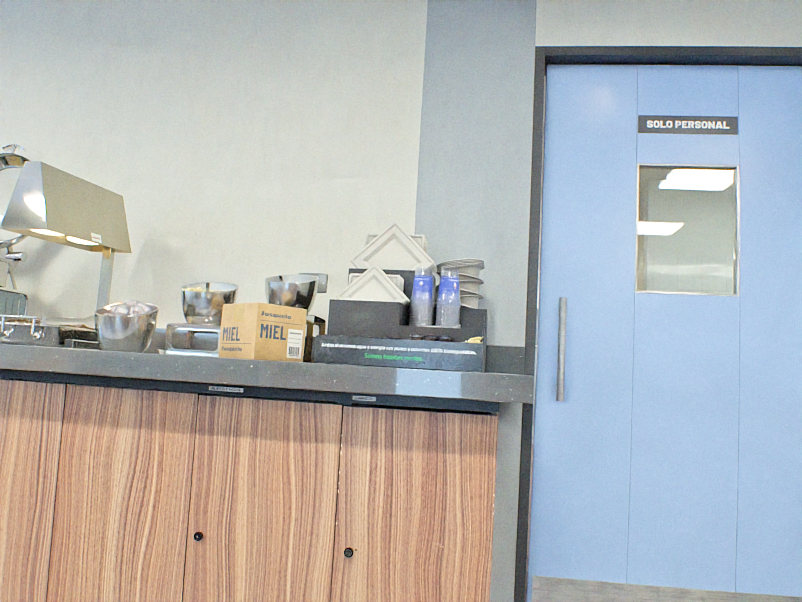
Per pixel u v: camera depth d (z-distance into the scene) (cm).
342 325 185.2
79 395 182.3
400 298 193.5
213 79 246.0
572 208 226.8
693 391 214.3
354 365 163.1
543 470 218.2
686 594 207.3
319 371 163.9
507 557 211.4
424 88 233.2
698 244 556.4
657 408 215.3
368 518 167.1
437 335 181.1
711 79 225.0
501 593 210.4
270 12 245.9
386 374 161.5
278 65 242.8
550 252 226.2
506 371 216.3
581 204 226.5
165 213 242.5
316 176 235.6
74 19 258.2
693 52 221.1
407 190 230.2
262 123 241.0
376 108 235.4
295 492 170.5
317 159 236.3
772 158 219.1
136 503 176.3
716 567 207.1
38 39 259.6
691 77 226.1
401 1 238.8
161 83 249.0
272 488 171.5
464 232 225.2
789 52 216.5
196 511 173.7
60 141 252.5
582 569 212.9
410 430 168.1
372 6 240.2
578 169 228.1
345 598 165.6
